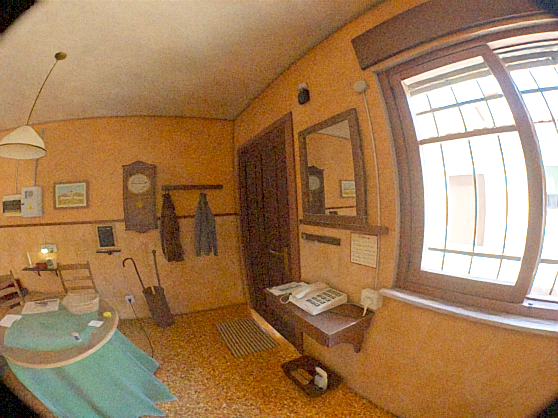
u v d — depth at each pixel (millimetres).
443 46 399
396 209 705
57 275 1213
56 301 692
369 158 779
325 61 886
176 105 1621
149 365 866
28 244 1044
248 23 685
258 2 516
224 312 2028
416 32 420
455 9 235
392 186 705
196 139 2003
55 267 1146
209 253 1919
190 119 1950
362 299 785
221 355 1249
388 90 667
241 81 1356
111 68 793
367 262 813
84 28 321
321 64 917
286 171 1315
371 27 582
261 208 1669
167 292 1849
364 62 667
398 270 721
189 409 584
